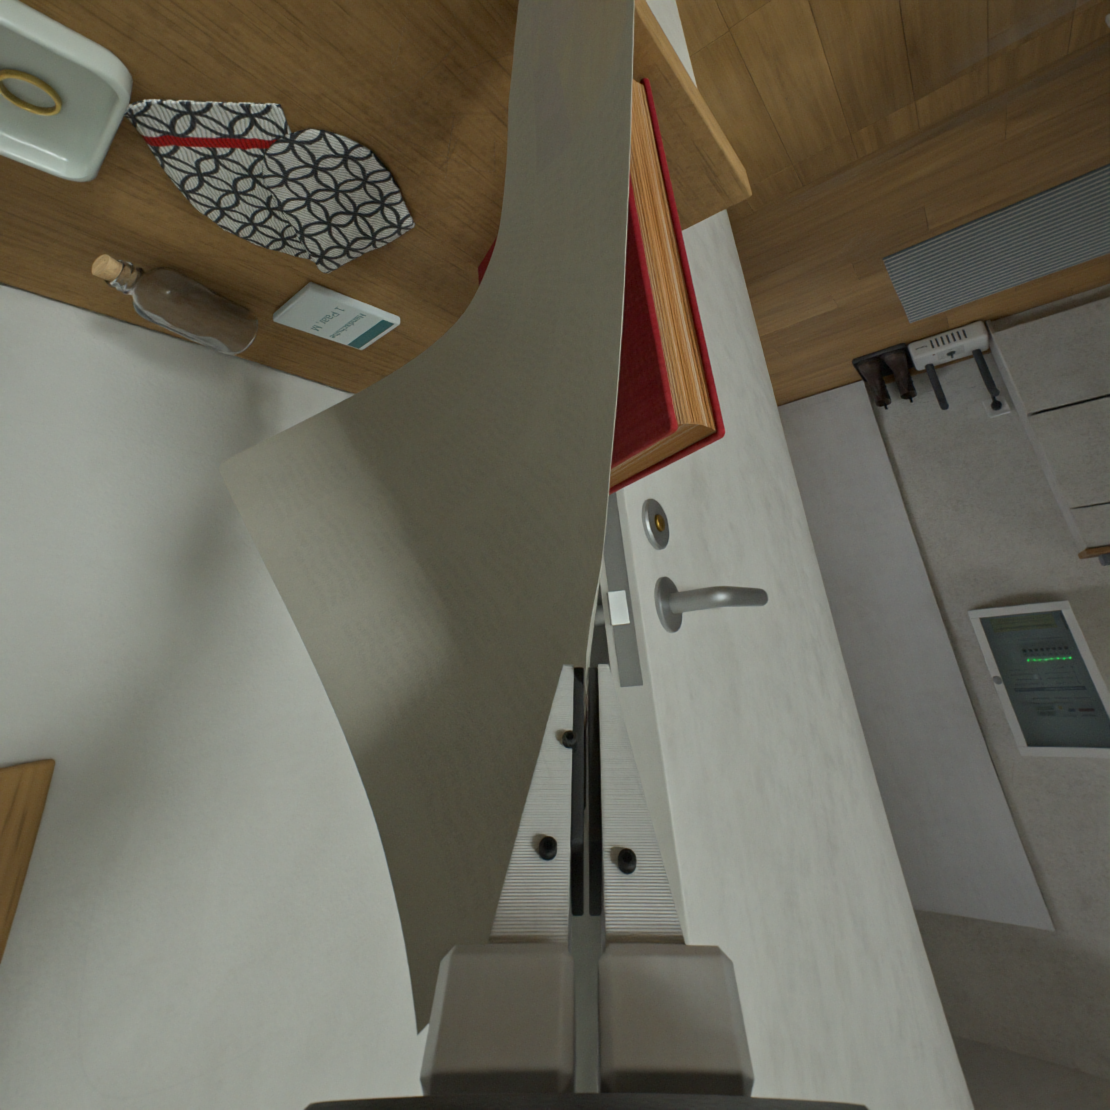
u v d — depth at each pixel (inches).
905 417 110.05
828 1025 23.69
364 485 8.81
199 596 18.14
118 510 17.13
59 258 15.83
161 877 15.69
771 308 85.95
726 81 49.97
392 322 19.75
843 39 47.83
